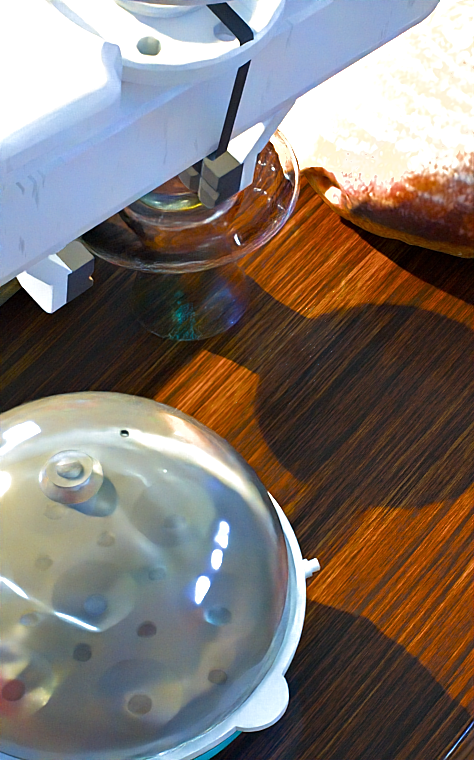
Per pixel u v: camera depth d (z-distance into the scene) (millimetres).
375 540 879
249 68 521
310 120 972
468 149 923
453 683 832
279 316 962
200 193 592
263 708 767
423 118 930
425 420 919
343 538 881
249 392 934
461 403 924
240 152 579
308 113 974
